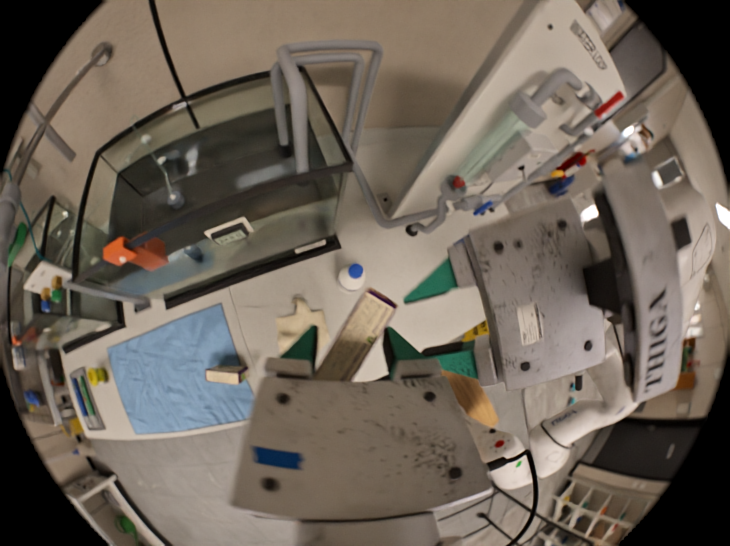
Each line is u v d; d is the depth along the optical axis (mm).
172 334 435
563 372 90
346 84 431
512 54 130
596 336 80
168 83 214
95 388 295
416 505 51
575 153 1258
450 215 678
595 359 79
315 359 144
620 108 561
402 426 87
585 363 82
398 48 351
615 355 233
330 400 98
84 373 283
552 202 97
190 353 437
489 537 919
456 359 134
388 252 604
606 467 819
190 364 429
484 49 360
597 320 81
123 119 202
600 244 78
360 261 582
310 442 76
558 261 96
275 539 734
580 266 89
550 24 71
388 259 599
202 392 418
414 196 469
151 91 202
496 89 190
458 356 133
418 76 454
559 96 199
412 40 331
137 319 414
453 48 361
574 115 254
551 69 143
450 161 360
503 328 113
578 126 253
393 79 450
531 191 1972
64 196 184
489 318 128
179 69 203
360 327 156
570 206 91
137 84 164
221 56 232
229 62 254
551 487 1166
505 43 132
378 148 691
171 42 139
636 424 908
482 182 521
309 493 54
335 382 109
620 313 53
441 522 977
